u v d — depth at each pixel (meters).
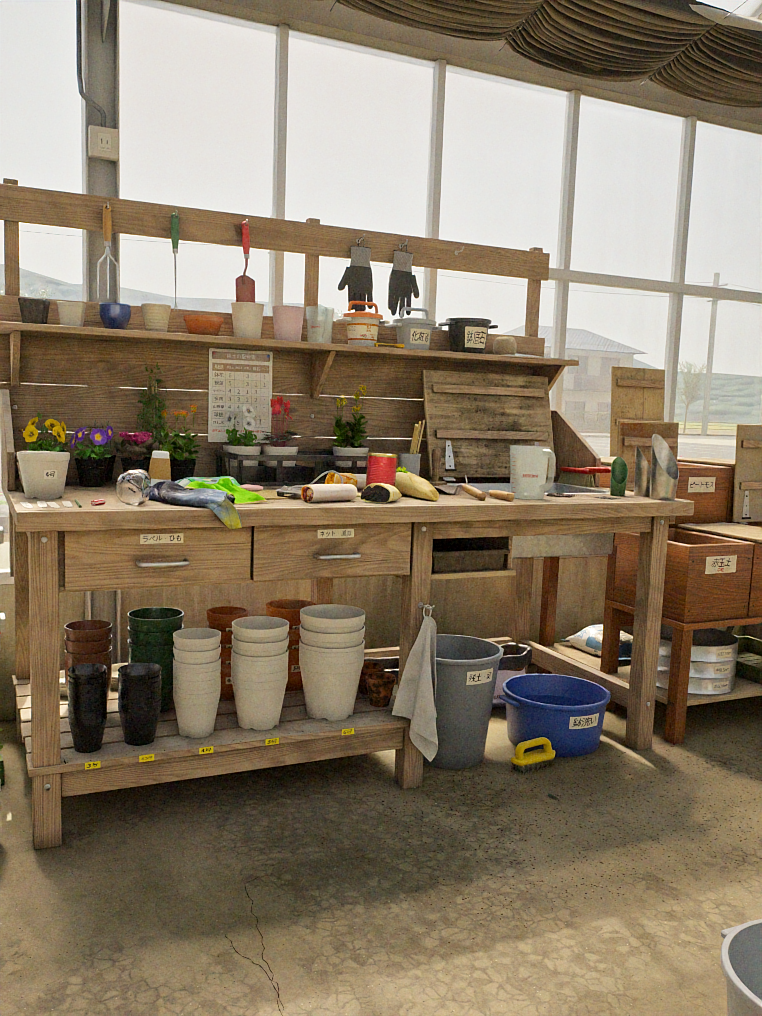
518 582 3.394
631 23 2.869
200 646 2.211
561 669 3.179
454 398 3.044
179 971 1.643
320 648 2.366
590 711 2.722
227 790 2.417
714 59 3.118
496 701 3.157
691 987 1.649
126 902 1.862
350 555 2.251
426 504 2.322
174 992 1.584
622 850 2.161
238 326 2.731
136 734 2.180
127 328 2.719
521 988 1.629
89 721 2.112
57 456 2.129
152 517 2.009
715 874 2.062
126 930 1.764
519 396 3.158
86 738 2.122
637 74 3.174
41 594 1.995
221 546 2.145
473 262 3.187
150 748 2.175
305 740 2.329
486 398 3.099
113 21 2.687
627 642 3.342
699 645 2.946
